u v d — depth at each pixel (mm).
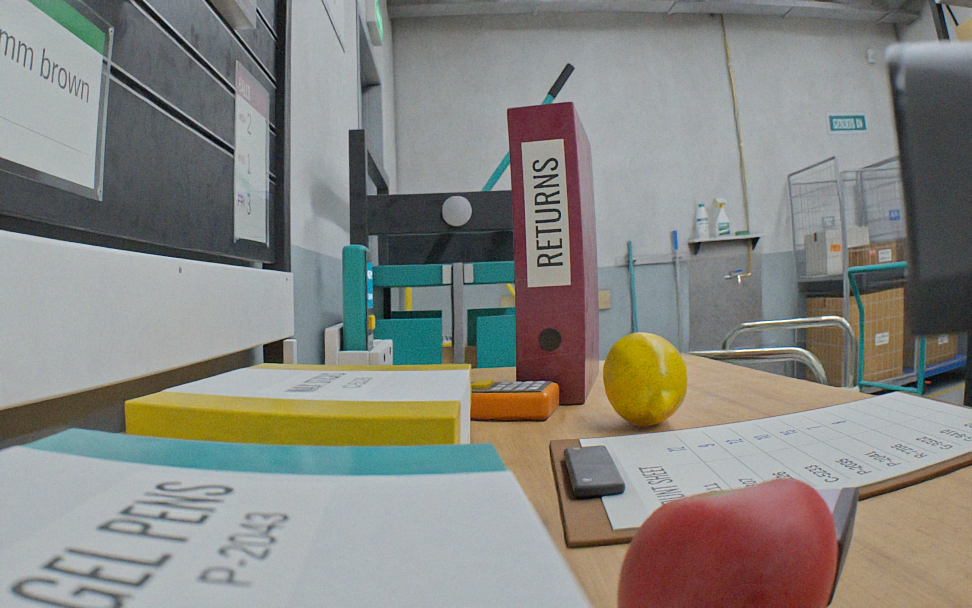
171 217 639
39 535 112
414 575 105
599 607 205
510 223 1549
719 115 4468
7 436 408
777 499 135
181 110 676
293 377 398
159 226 609
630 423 533
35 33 406
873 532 196
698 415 521
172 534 123
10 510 125
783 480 144
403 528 132
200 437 285
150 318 510
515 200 714
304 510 144
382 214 1591
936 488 210
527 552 112
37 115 410
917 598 129
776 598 116
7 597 81
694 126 4482
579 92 4638
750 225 4302
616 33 4674
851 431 343
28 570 94
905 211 77
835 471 278
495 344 1530
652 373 494
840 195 3478
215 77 831
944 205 70
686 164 4446
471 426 590
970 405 1470
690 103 4514
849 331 1385
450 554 115
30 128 401
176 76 664
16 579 89
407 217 1583
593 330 772
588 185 810
